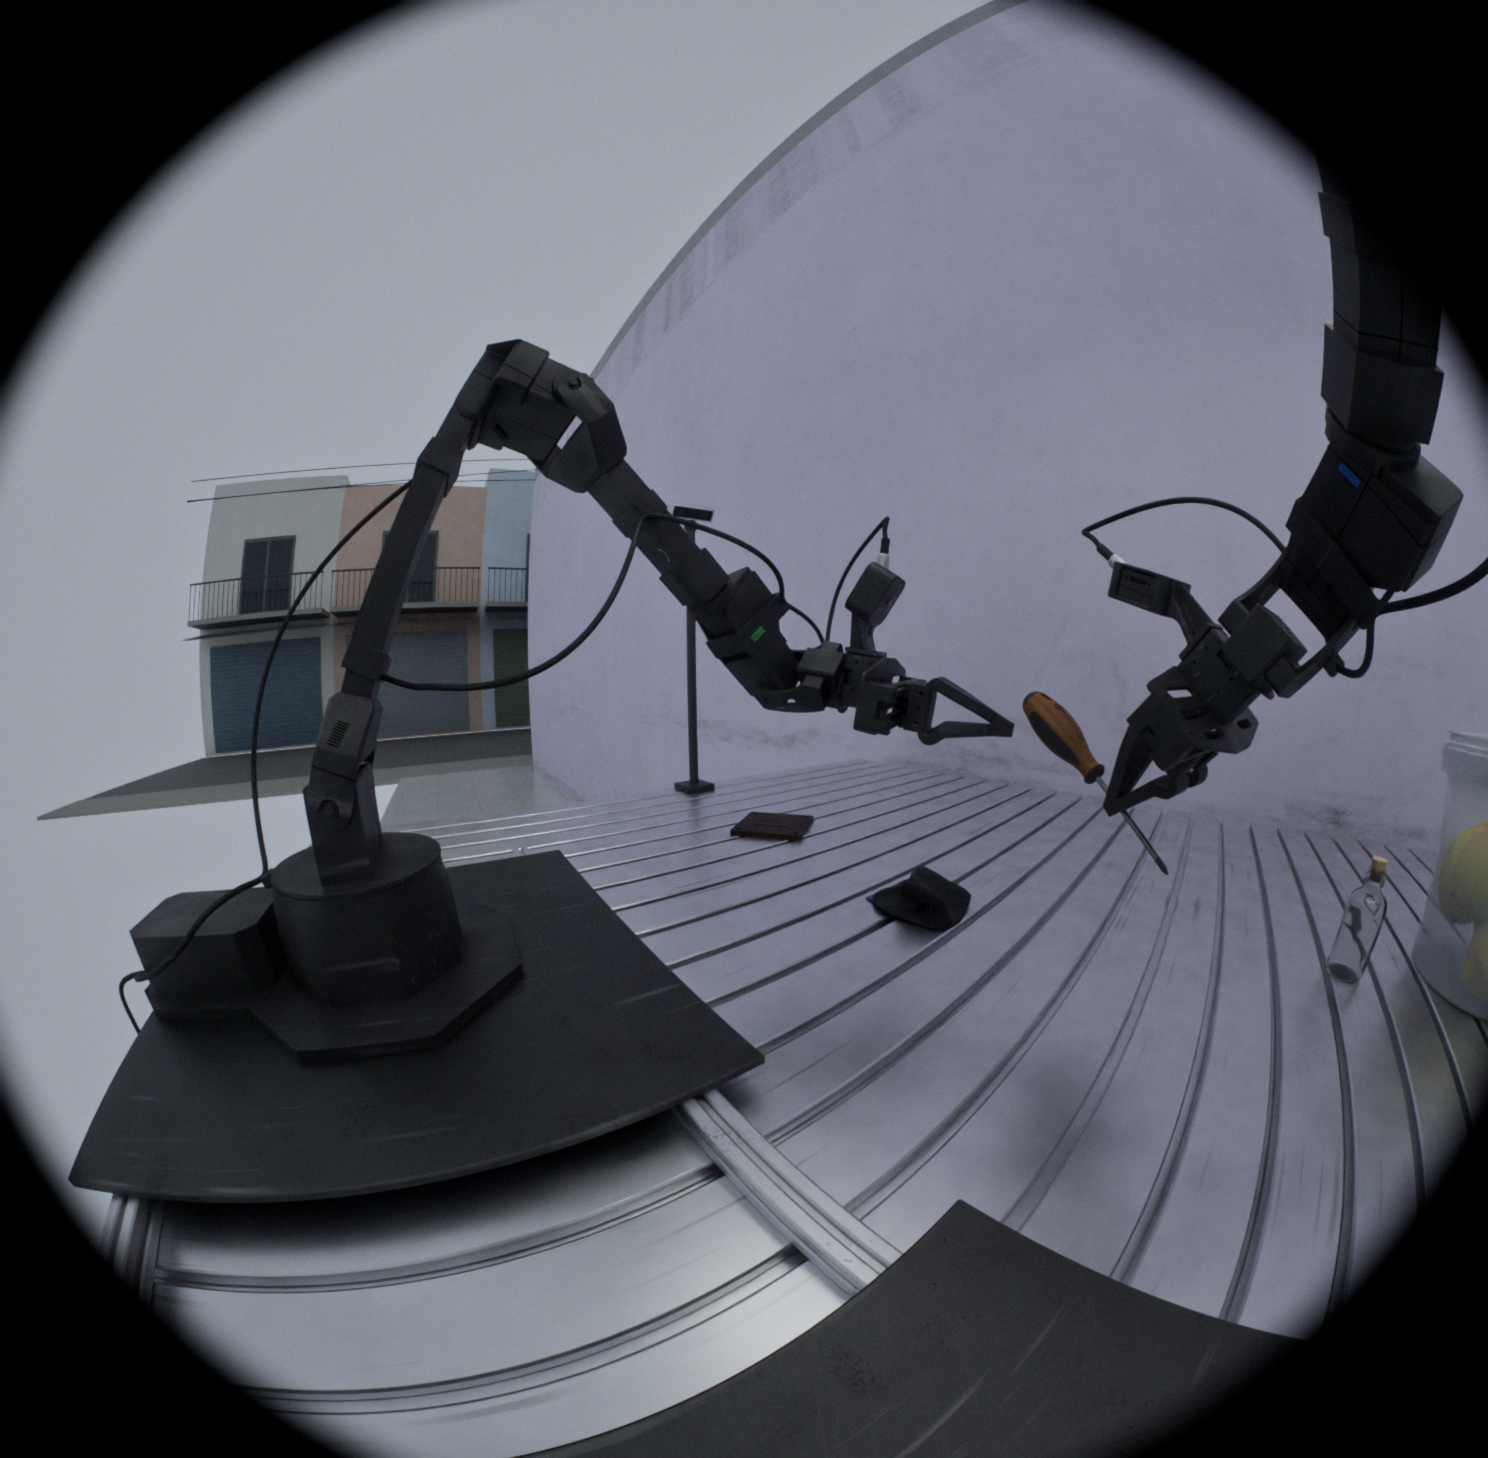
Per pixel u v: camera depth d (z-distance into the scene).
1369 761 0.349
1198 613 0.198
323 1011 0.178
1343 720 0.394
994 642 1.019
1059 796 0.793
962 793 0.856
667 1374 0.059
